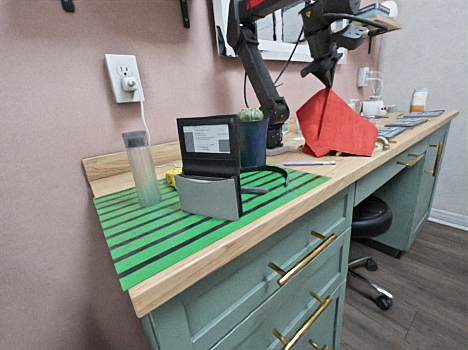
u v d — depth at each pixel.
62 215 0.553
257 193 0.382
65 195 0.549
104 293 0.659
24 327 0.549
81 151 0.552
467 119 1.304
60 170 0.533
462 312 0.921
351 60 1.319
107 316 0.679
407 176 1.077
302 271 0.445
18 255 0.514
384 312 0.953
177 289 0.226
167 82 0.654
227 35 0.640
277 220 0.316
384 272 1.161
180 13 0.638
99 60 0.539
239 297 0.342
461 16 1.214
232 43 0.634
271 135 0.645
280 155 0.636
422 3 1.320
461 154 1.366
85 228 0.592
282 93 0.986
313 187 0.388
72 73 0.511
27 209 0.508
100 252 0.628
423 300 0.989
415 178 1.053
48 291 0.567
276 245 0.379
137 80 0.569
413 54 1.415
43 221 0.531
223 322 0.317
